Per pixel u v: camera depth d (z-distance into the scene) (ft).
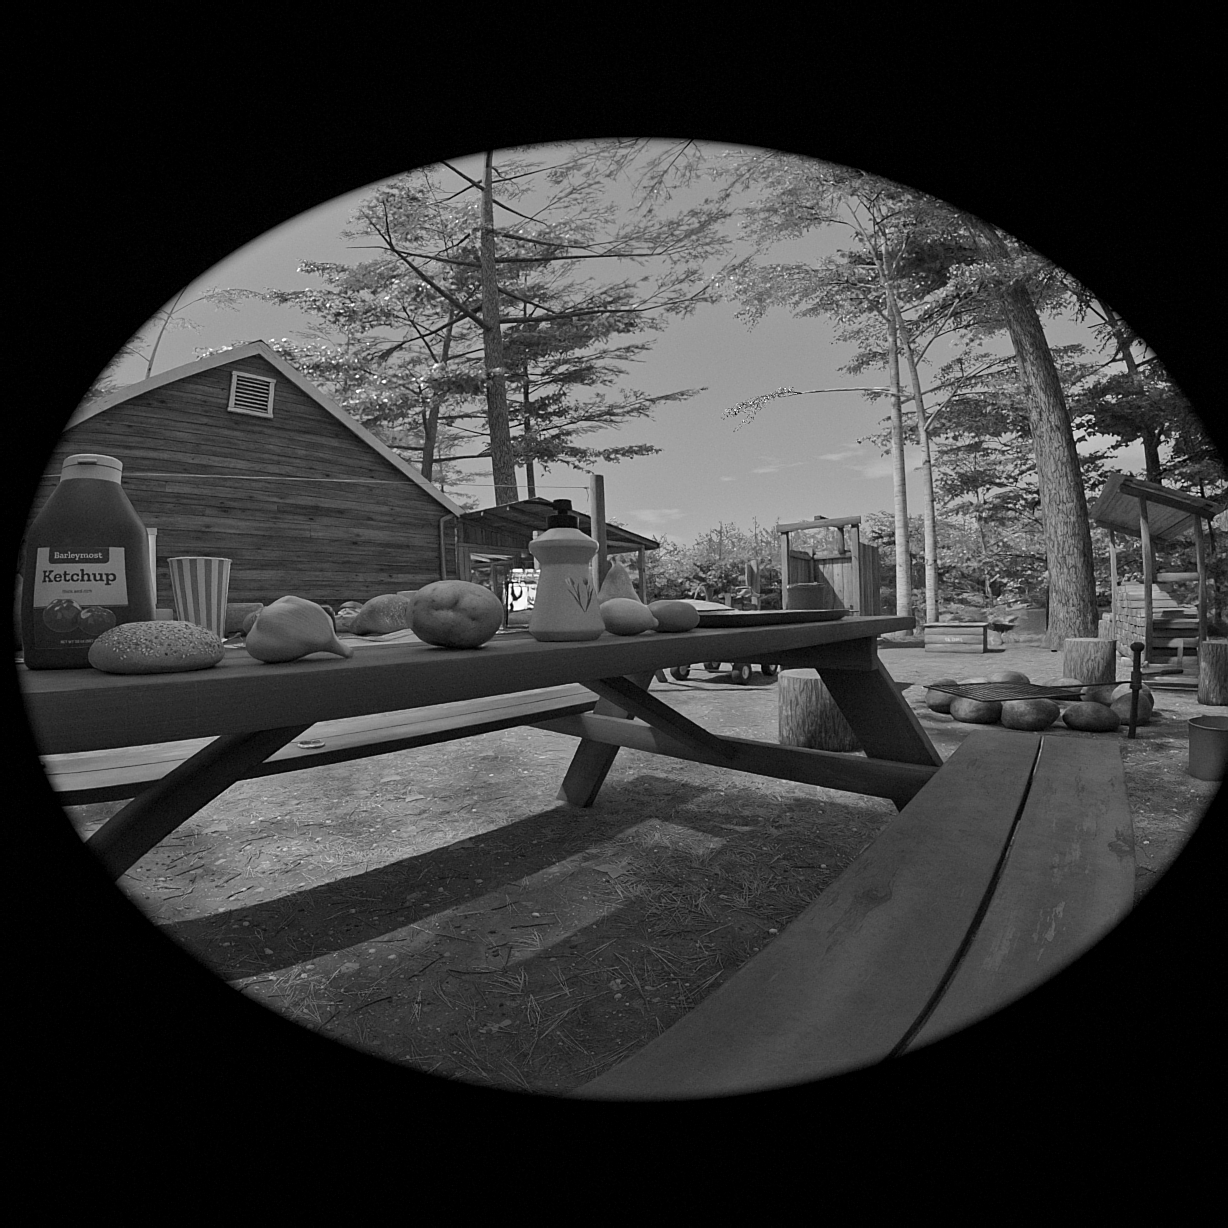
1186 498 10.724
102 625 0.951
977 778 2.604
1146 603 11.493
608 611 1.835
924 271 29.610
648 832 4.701
